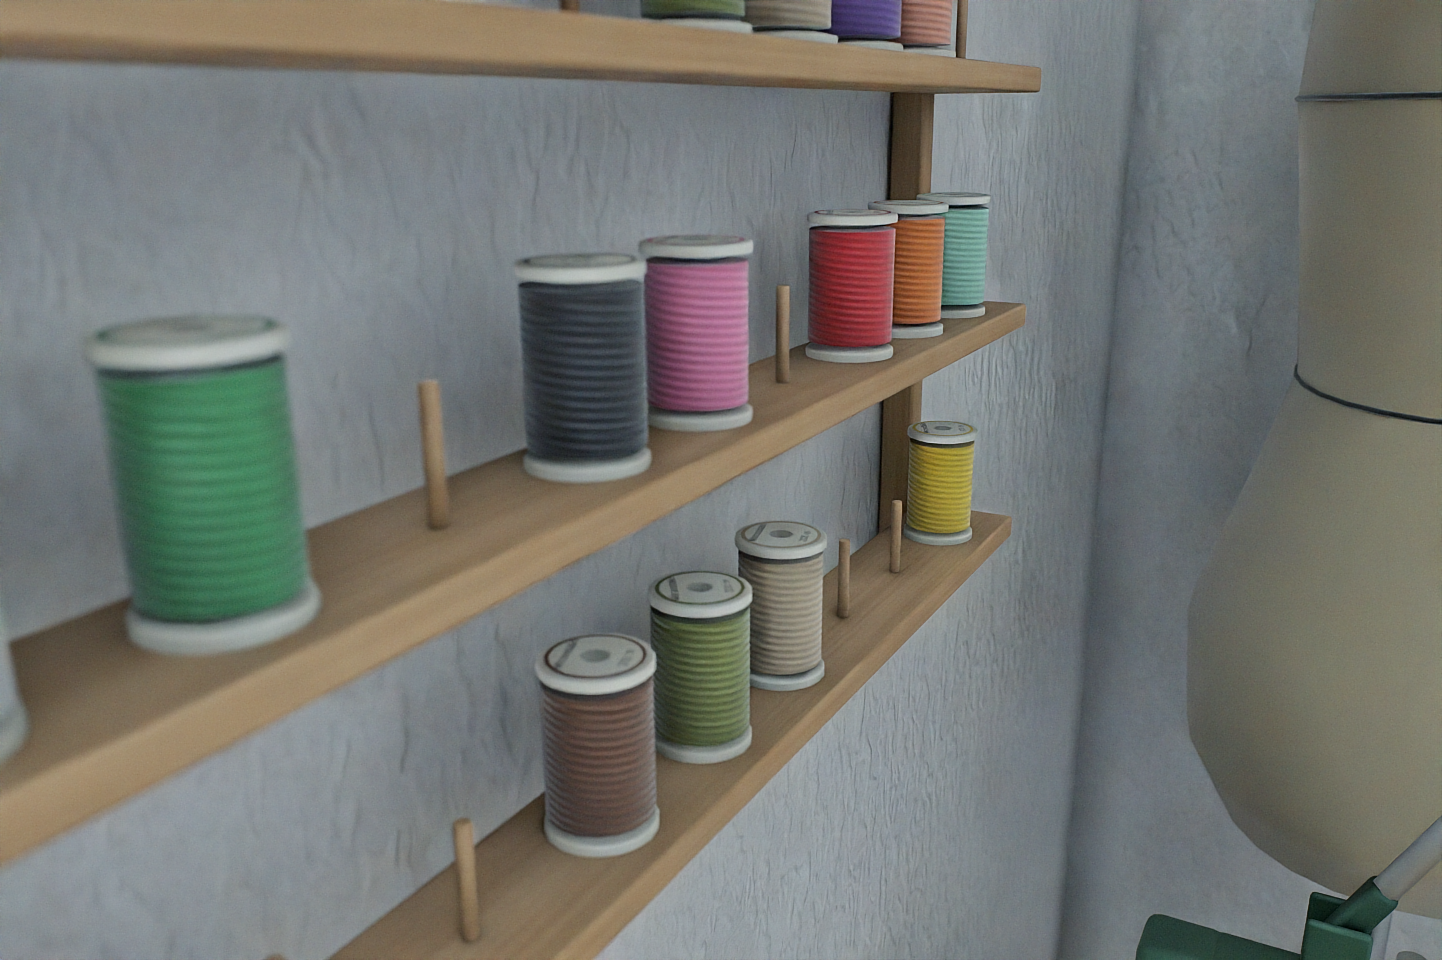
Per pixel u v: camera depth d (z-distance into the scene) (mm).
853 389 369
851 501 546
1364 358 619
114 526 225
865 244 393
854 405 371
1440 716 588
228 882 260
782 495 481
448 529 243
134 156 218
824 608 453
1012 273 723
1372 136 578
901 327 449
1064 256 829
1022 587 853
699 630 334
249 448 184
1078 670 1080
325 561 225
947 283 488
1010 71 463
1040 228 765
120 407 178
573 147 331
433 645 309
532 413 275
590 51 231
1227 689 672
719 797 328
